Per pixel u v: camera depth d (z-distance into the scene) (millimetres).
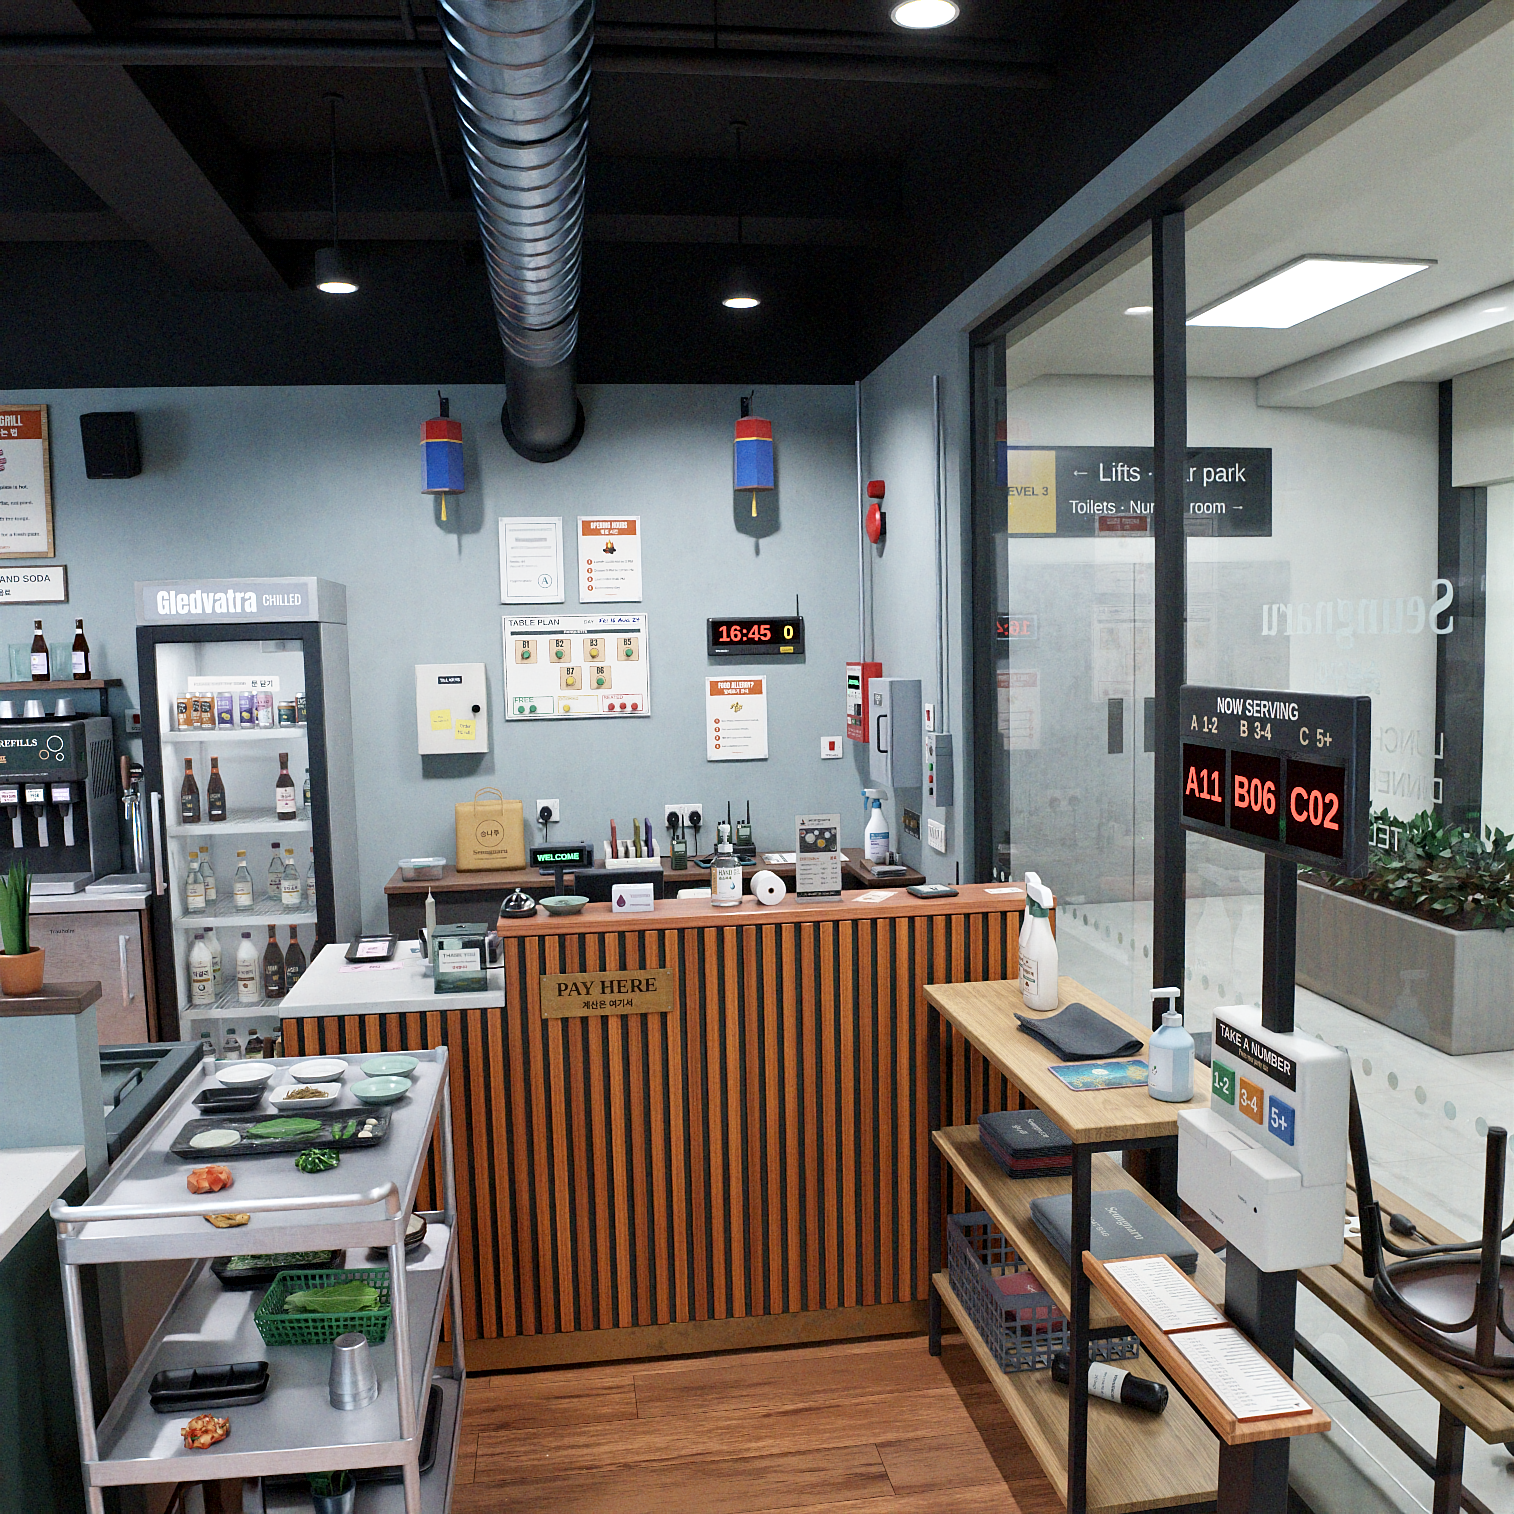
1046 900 2807
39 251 4768
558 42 2011
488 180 2619
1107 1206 2540
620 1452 2761
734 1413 2900
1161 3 2509
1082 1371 2193
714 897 3117
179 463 4901
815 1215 3134
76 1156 2107
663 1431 2836
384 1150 2245
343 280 3744
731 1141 3090
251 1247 1890
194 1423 1982
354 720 5067
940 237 4034
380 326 4962
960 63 3024
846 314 5202
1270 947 1804
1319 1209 1707
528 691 5138
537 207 2733
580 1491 2630
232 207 3982
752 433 4920
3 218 4103
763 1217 3129
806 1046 3097
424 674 5010
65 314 4800
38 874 4605
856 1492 2609
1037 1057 2515
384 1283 2493
